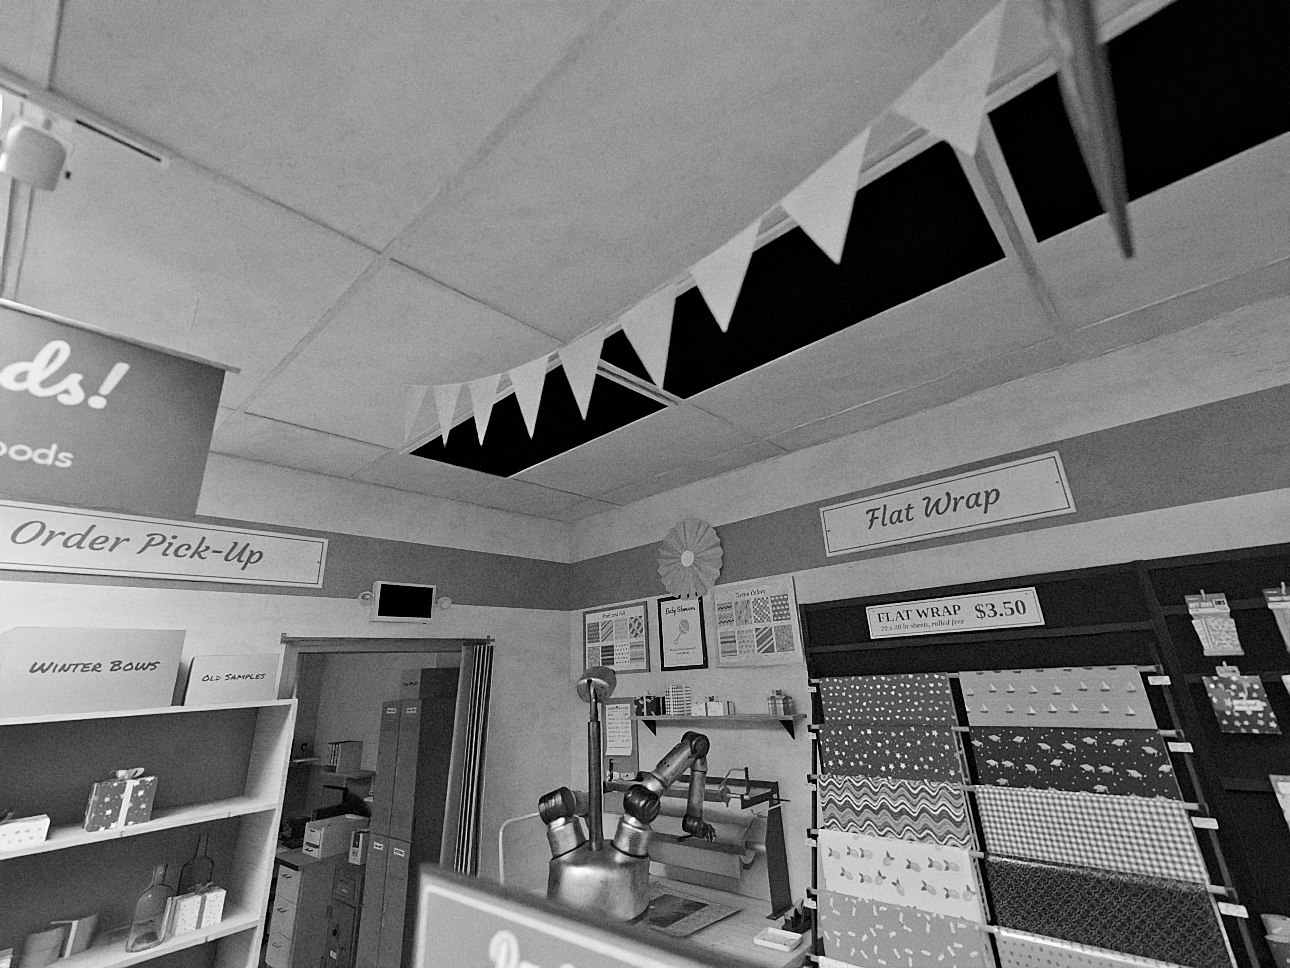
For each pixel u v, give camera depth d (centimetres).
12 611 205.8
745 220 145.1
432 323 178.5
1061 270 171.3
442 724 407.8
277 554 268.1
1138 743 173.0
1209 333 200.0
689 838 267.8
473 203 135.6
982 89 83.9
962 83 86.8
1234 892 148.3
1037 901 171.7
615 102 114.0
